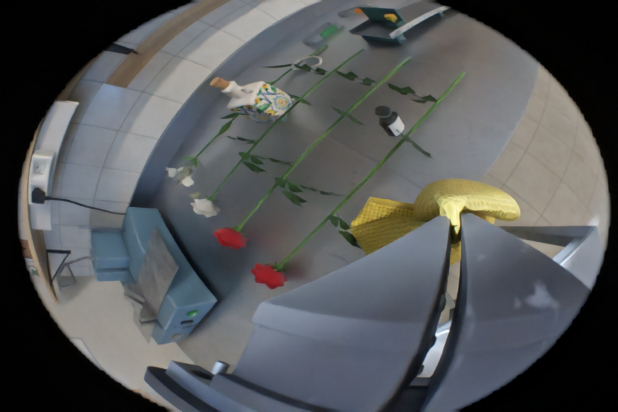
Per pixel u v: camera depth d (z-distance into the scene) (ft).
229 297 1.523
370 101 1.136
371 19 0.954
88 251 2.002
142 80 1.212
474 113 0.852
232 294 1.508
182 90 1.605
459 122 0.898
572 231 0.675
